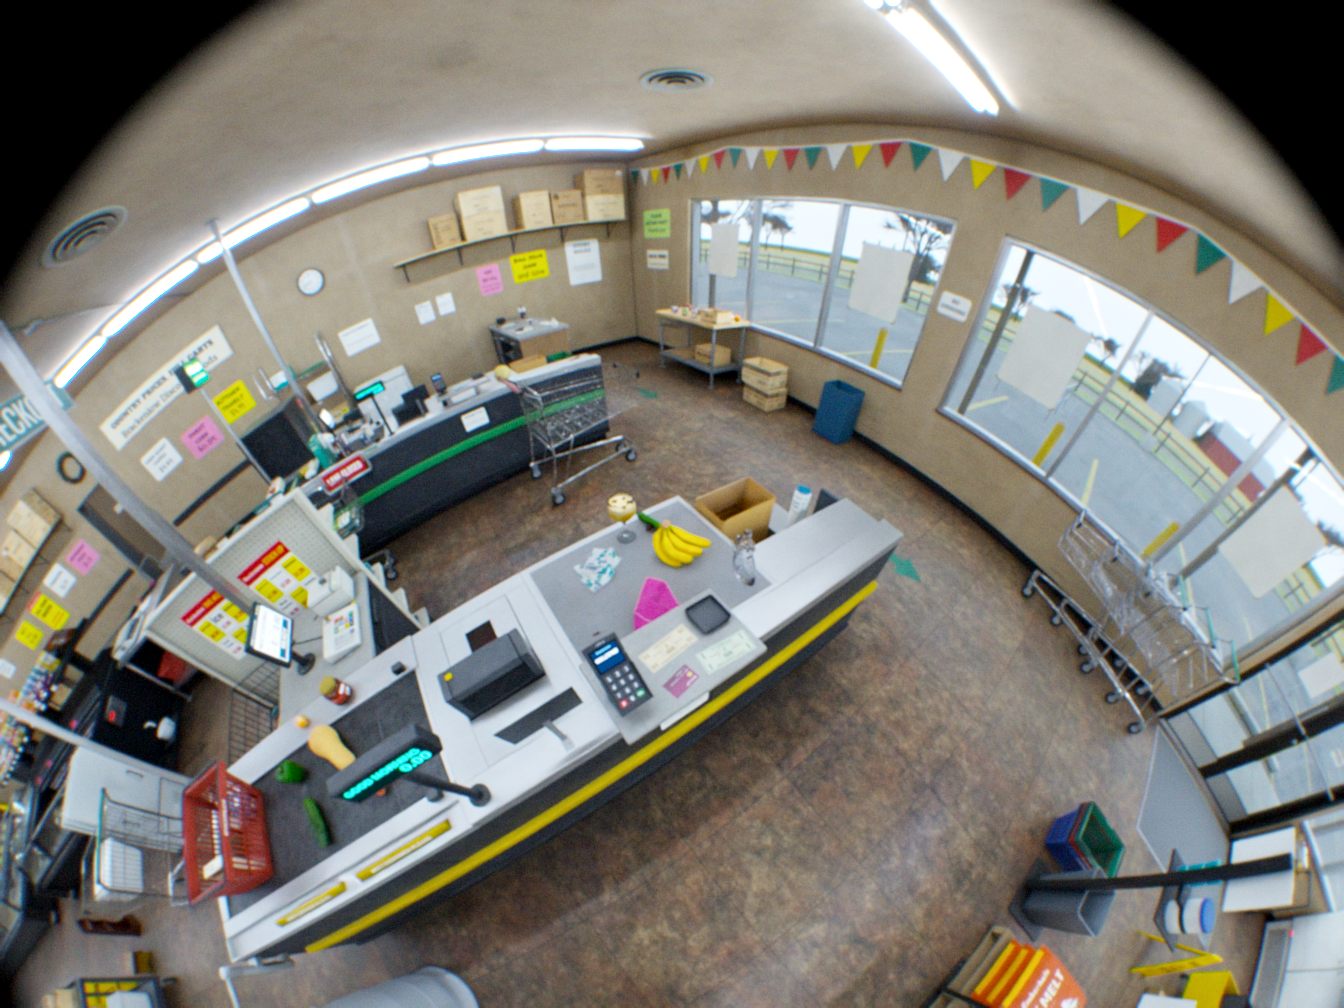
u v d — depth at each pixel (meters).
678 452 3.235
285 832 0.750
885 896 1.398
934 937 1.254
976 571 2.515
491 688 0.976
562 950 1.292
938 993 1.084
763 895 1.444
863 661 2.082
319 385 2.783
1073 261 0.917
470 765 0.939
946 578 2.457
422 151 1.105
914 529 2.741
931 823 1.569
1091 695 1.895
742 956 1.294
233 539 0.829
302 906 0.625
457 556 2.553
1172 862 0.581
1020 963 0.922
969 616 2.270
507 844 1.074
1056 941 1.090
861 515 1.507
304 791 0.836
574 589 1.269
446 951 1.223
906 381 2.641
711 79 0.794
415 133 0.806
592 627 1.186
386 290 2.670
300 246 1.524
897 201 1.496
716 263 3.366
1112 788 1.506
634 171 2.832
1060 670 2.020
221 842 0.514
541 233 3.211
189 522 2.472
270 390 2.478
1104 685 1.932
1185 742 1.511
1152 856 1.176
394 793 0.875
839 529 1.450
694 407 3.797
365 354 3.114
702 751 1.816
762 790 1.709
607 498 2.861
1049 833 1.440
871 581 1.645
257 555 0.950
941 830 1.543
